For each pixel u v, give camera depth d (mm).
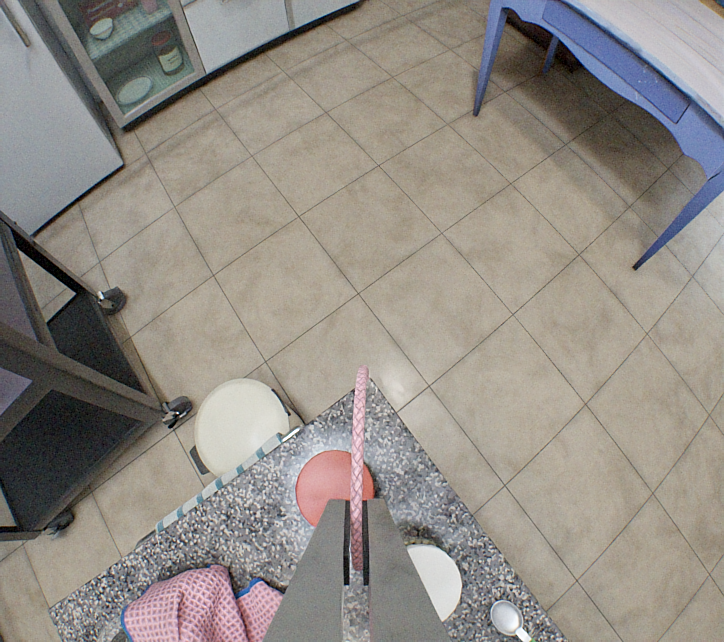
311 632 99
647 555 1135
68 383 798
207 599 411
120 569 477
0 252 854
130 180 1759
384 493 512
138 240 1636
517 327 1445
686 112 942
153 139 1846
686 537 1141
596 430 1301
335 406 554
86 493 1272
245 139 1805
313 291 1521
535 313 1462
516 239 1573
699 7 1058
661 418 1299
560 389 1359
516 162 1711
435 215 1620
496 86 1891
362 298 1504
